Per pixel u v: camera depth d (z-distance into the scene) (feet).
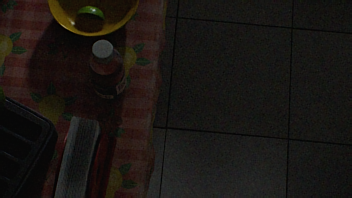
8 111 3.031
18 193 2.904
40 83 3.205
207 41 5.964
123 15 3.296
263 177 5.577
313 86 5.848
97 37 3.289
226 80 5.848
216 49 5.941
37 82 3.206
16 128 3.068
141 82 3.218
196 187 5.538
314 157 5.643
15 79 3.208
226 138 5.680
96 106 3.173
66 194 2.672
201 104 5.772
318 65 5.913
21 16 3.316
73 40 3.281
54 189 2.754
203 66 5.886
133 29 3.307
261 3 6.098
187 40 5.963
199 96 5.795
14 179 2.913
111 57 2.751
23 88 3.195
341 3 6.116
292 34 6.007
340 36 6.009
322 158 5.641
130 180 3.062
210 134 5.688
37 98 3.180
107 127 3.141
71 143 2.733
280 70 5.890
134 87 3.209
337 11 6.089
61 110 3.163
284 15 6.064
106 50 2.720
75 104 3.174
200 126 5.708
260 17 6.052
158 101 5.772
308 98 5.812
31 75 3.217
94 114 3.160
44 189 3.040
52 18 3.316
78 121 2.766
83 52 3.261
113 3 3.325
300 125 5.731
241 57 5.922
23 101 3.173
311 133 5.710
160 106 5.758
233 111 5.758
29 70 3.225
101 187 3.022
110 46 2.726
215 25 6.017
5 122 3.076
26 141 2.969
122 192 3.043
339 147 5.676
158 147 5.642
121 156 3.098
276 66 5.901
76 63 3.242
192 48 5.939
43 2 3.344
